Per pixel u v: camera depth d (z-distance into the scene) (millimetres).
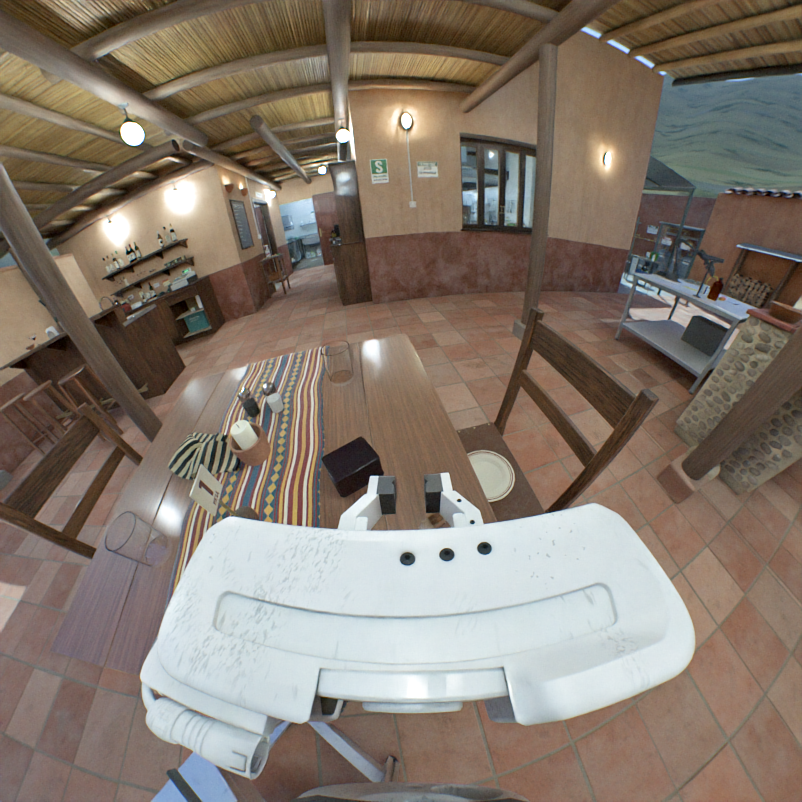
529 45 748
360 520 110
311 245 9091
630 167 2182
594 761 249
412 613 62
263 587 69
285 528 97
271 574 74
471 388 1762
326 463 398
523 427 1431
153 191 2090
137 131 754
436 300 3238
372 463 397
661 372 1696
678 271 4097
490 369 1926
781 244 1678
